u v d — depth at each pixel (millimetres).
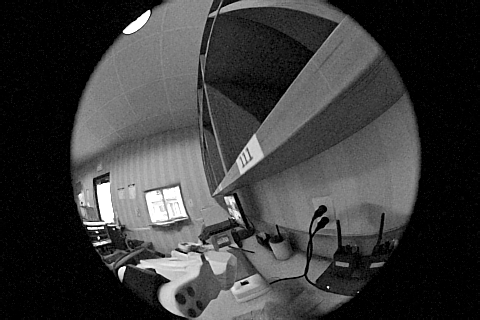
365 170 126
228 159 129
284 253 287
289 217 384
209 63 134
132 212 948
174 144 1626
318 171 246
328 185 221
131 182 1114
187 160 1619
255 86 208
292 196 355
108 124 641
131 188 1081
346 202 171
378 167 95
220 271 57
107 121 590
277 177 418
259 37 104
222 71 160
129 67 348
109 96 375
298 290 105
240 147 140
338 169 191
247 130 154
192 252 75
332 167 206
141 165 1287
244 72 177
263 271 250
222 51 119
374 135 97
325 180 229
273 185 453
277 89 236
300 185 314
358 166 142
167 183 1382
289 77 212
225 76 174
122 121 848
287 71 192
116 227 418
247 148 55
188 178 1529
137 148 1332
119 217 755
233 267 64
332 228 198
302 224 318
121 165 1092
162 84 854
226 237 628
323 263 164
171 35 359
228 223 943
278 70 187
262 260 325
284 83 231
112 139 901
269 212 528
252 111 172
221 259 69
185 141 1713
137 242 671
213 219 1097
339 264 83
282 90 243
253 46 122
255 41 112
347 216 163
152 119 1241
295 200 343
